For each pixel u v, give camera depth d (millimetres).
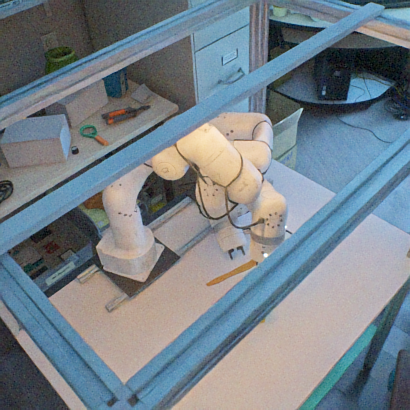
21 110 880
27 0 1565
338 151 2693
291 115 2249
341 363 1567
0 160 1633
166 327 1162
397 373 1086
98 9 1898
